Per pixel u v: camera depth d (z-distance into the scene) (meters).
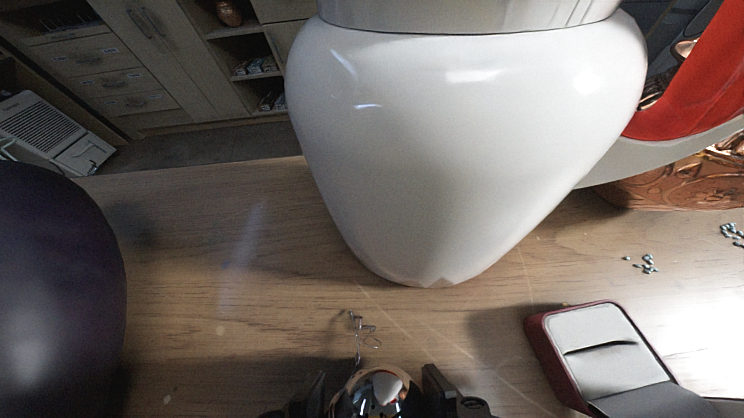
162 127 1.717
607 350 0.121
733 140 0.111
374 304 0.169
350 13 0.052
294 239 0.210
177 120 1.633
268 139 1.589
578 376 0.113
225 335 0.161
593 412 0.103
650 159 0.081
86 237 0.146
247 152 1.509
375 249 0.114
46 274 0.119
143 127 1.664
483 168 0.054
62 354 0.111
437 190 0.062
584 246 0.185
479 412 0.074
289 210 0.232
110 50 1.184
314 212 0.228
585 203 0.213
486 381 0.134
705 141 0.070
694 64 0.068
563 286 0.166
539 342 0.134
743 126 0.063
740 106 0.059
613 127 0.055
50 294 0.117
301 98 0.065
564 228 0.197
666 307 0.151
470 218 0.072
